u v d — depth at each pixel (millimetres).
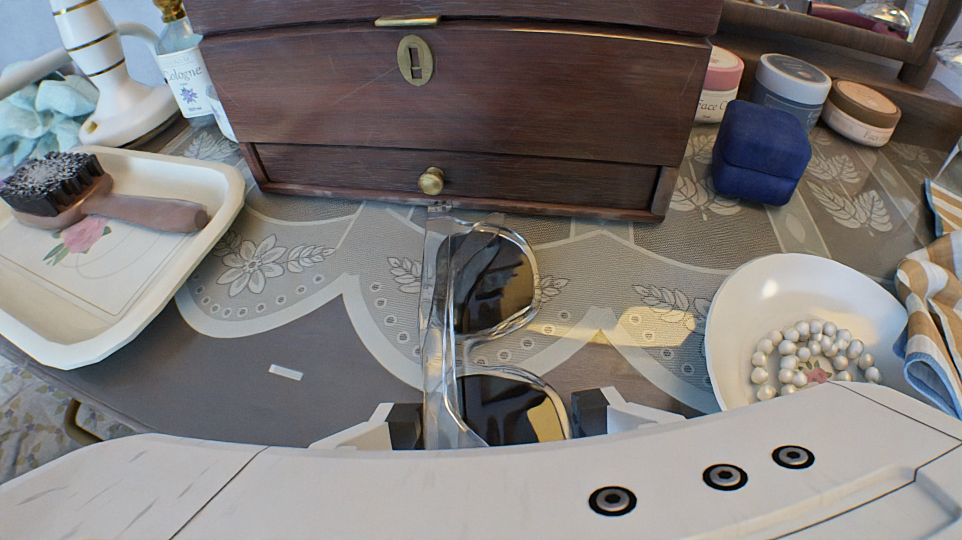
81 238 180
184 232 183
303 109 180
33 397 294
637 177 196
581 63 157
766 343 144
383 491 62
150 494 50
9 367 276
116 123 249
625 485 63
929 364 103
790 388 127
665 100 164
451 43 155
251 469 64
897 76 344
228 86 173
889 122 266
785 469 59
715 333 141
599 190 203
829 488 51
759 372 135
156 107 271
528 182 204
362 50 159
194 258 163
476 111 176
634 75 158
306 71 166
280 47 158
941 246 171
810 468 57
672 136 175
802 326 146
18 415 274
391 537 50
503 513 57
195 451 67
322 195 218
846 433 64
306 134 190
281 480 62
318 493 60
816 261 164
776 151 201
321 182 216
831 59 357
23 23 477
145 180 223
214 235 175
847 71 336
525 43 153
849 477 52
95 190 199
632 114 170
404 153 198
